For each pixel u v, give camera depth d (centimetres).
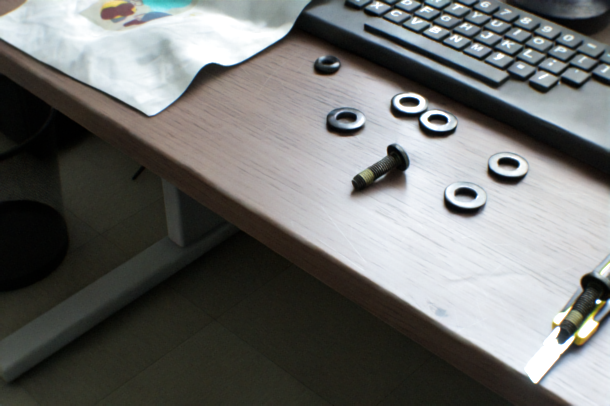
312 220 59.0
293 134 66.1
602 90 67.2
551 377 49.0
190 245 162.7
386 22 73.9
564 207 59.8
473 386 143.2
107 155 189.7
